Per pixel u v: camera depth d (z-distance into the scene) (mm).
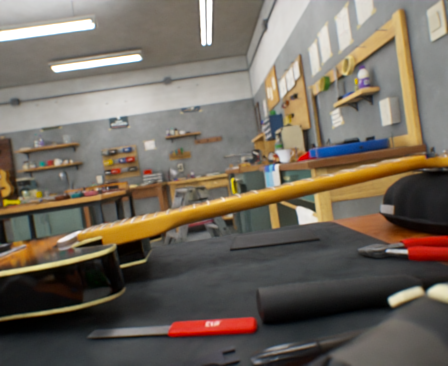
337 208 2267
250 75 4965
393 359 123
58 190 4958
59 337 279
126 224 391
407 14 1262
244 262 421
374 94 1580
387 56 1430
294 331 232
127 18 3404
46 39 3598
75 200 2196
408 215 452
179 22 3659
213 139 4991
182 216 397
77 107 4947
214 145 5013
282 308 240
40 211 2238
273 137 3402
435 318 140
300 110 2709
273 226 2387
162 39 4036
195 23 3740
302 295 243
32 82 4855
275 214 2386
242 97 5013
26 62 4121
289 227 602
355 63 1674
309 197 1387
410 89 1275
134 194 4488
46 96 4932
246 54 5005
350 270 336
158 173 4990
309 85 2463
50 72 4569
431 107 1206
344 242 446
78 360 236
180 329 249
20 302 285
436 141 1206
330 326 232
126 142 4976
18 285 284
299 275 344
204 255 488
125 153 4961
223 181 4668
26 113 4927
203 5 3144
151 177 4857
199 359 211
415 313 145
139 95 4970
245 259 434
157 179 4850
